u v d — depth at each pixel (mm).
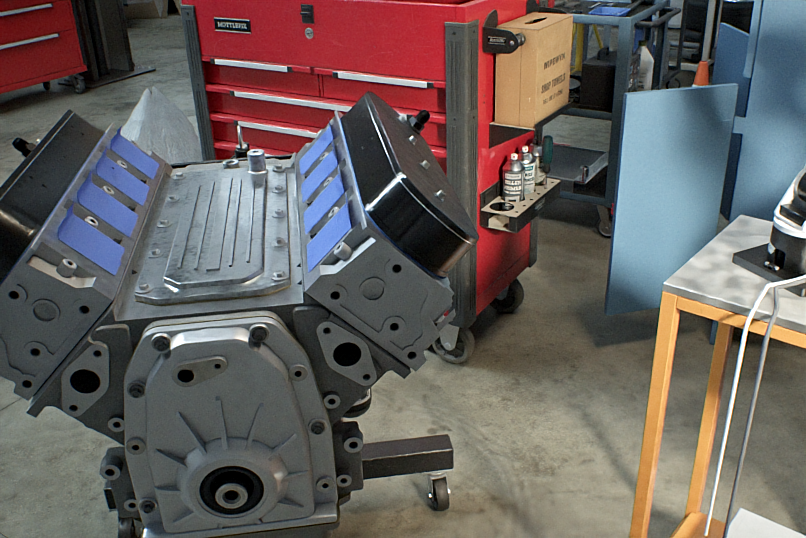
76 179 1058
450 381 2516
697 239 2492
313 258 950
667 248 2481
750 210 2405
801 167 2286
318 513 1005
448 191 1064
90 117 5493
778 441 2196
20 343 914
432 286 926
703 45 5636
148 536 979
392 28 2154
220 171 1308
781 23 2155
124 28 6526
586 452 2188
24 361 925
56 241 909
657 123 2281
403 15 2119
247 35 2436
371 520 1989
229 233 1063
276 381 903
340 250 901
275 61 2419
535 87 2162
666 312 1262
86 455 2250
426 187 955
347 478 1024
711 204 2446
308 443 966
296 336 930
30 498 2097
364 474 1941
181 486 937
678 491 2038
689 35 6261
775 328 1152
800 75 2187
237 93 2551
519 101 2203
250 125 2578
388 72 2218
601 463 2146
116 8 6481
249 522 990
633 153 2307
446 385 2497
